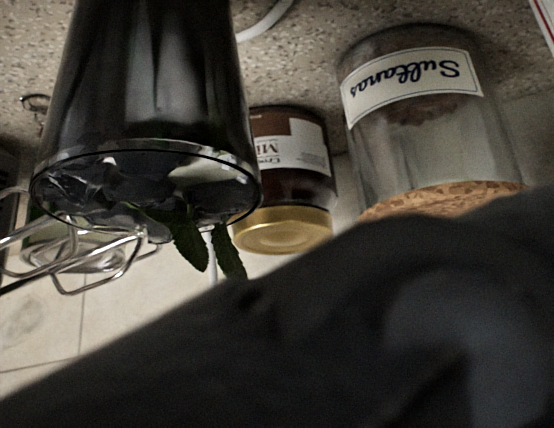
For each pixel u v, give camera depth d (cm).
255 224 36.8
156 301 51.5
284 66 37.5
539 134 40.9
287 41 35.4
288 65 37.4
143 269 54.0
